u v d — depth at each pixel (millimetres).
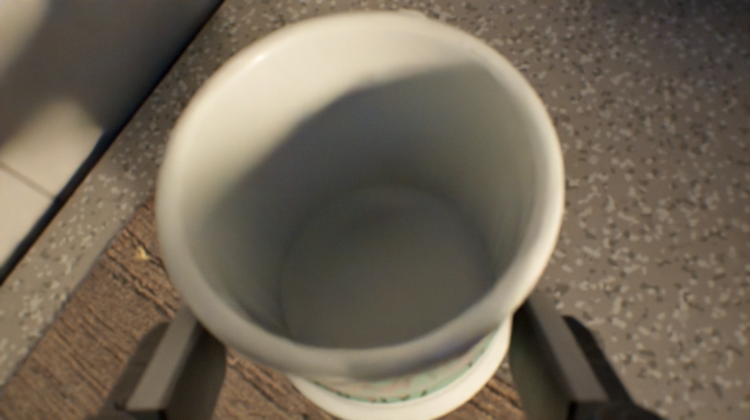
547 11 241
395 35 129
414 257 196
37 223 236
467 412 184
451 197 189
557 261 200
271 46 128
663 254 197
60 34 207
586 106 222
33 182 225
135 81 249
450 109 143
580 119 220
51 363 205
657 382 182
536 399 113
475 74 125
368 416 179
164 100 246
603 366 109
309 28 129
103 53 228
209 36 256
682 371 182
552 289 197
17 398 202
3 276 232
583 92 224
